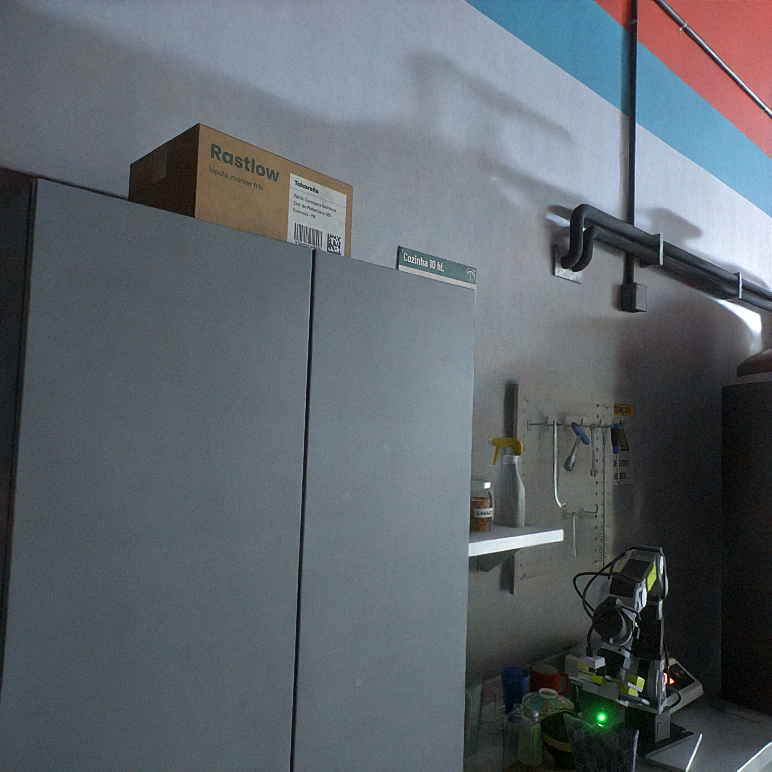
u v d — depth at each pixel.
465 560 1.095
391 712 0.974
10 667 0.636
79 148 1.084
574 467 2.032
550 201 2.029
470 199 1.766
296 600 0.863
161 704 0.737
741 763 1.460
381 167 1.546
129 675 0.713
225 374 0.799
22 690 0.643
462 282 1.731
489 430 1.801
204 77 1.240
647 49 2.498
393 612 0.981
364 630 0.941
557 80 2.069
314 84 1.417
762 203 3.339
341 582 0.915
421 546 1.024
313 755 0.876
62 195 0.677
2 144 1.007
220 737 0.785
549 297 2.014
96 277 0.698
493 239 1.831
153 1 1.176
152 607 0.732
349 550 0.926
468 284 1.747
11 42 1.019
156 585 0.735
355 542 0.933
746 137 3.202
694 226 2.762
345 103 1.475
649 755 1.447
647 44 2.499
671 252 2.455
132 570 0.717
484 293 1.799
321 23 1.433
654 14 2.544
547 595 1.973
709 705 1.765
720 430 2.907
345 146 1.472
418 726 1.011
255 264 0.831
